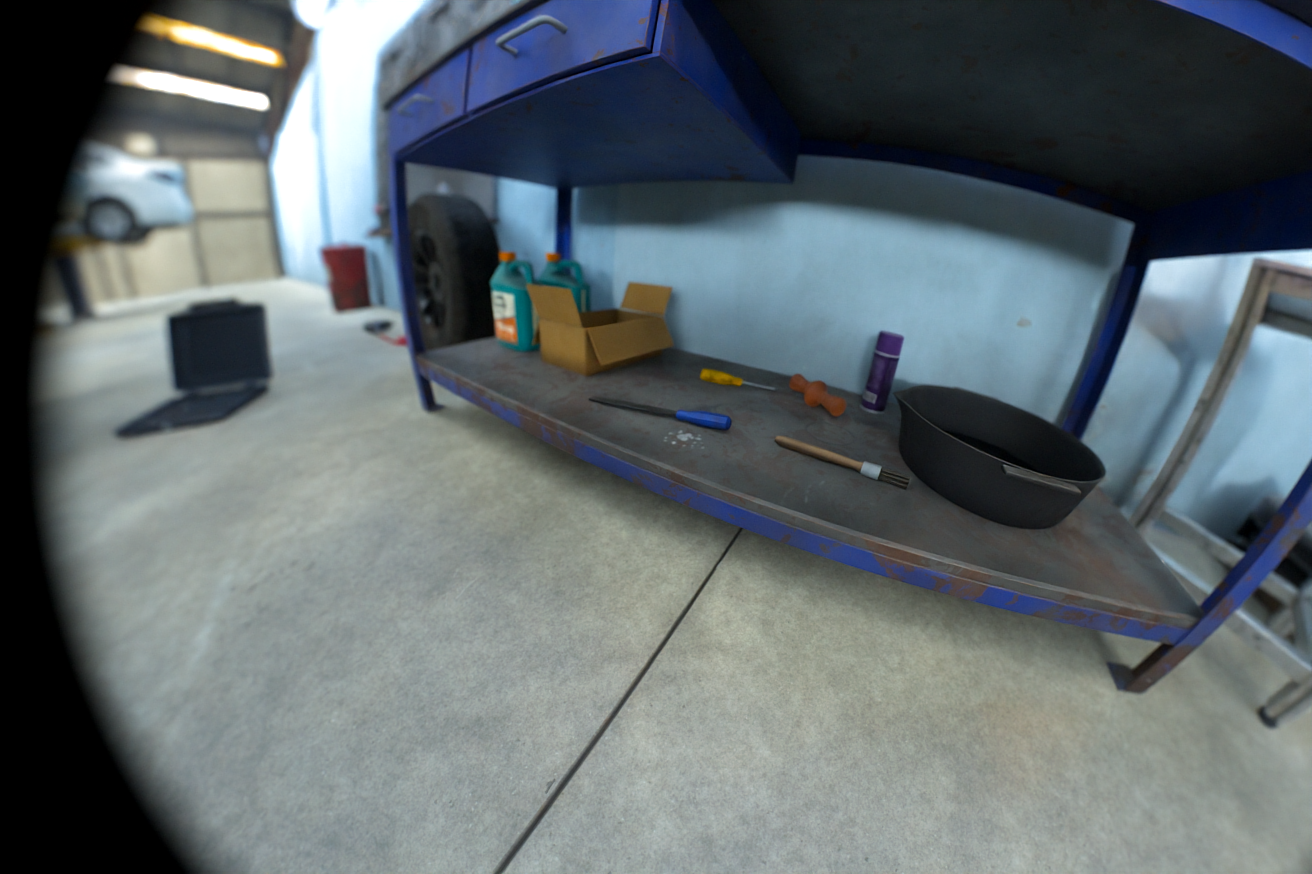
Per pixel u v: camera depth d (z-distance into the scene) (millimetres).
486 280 962
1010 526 450
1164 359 631
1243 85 147
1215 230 348
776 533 443
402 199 577
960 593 378
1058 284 691
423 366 709
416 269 1023
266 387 634
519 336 843
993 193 676
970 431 755
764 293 974
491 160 623
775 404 771
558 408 589
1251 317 305
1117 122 321
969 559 380
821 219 846
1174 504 714
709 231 961
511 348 870
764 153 583
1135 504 767
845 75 443
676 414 609
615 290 1152
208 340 494
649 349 886
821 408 792
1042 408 803
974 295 779
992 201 684
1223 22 96
